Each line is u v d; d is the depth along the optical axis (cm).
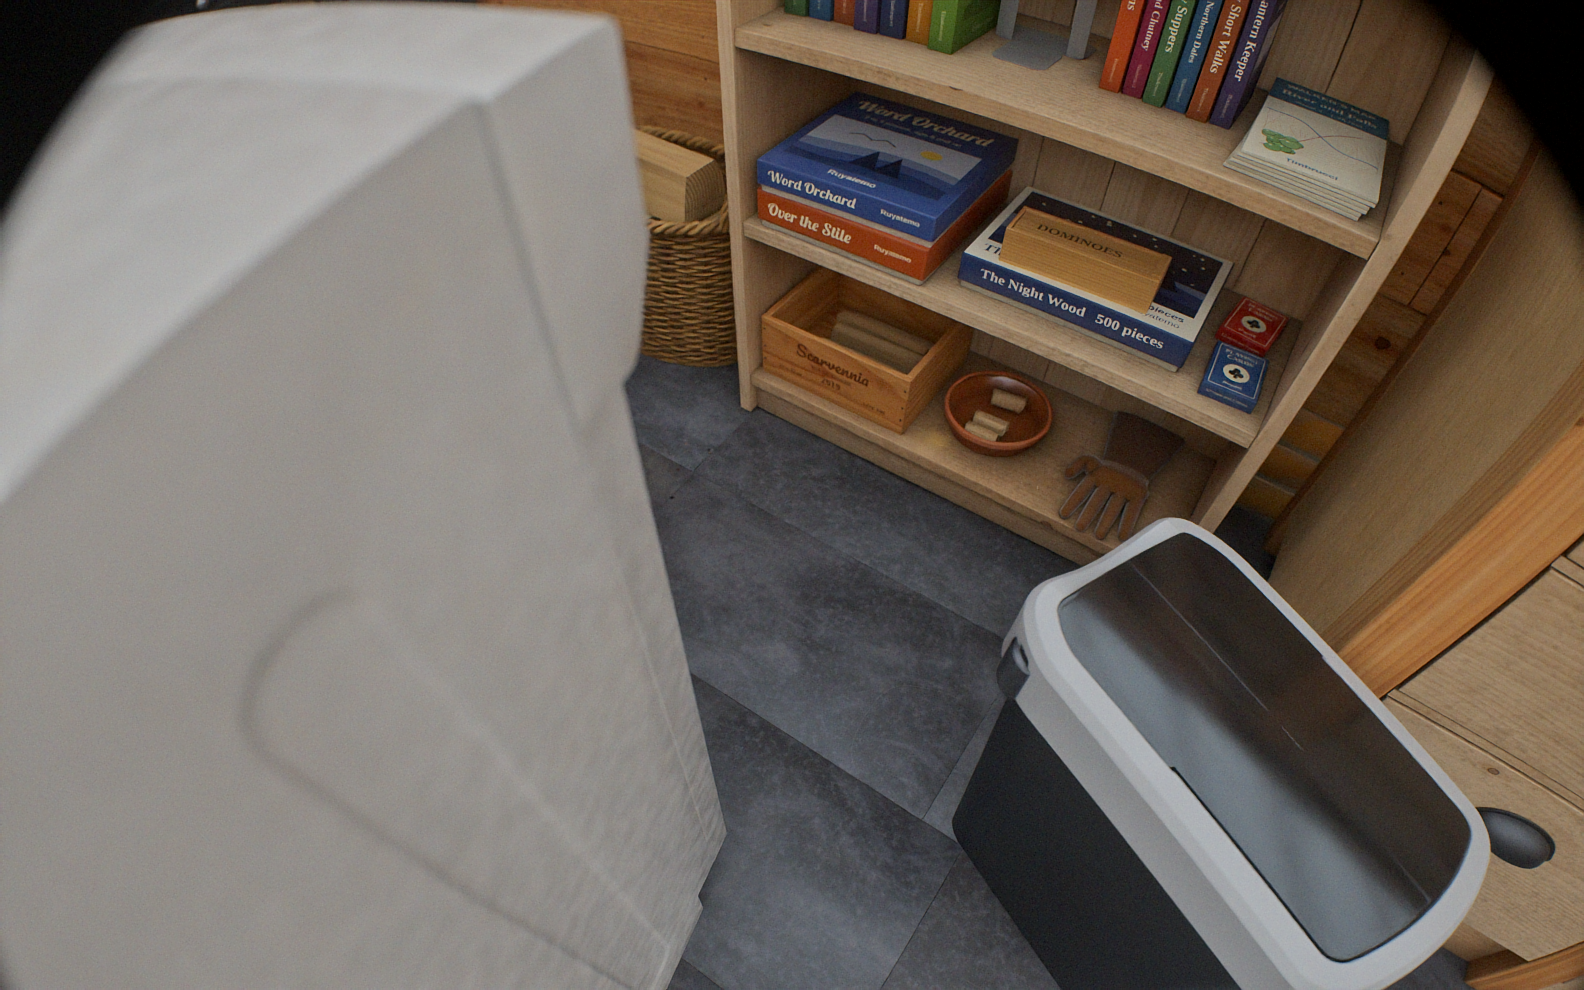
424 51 21.1
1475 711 58.4
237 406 16.1
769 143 101.1
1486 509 47.6
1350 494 85.1
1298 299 94.4
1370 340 93.6
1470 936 82.4
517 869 39.0
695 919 88.8
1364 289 65.8
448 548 25.1
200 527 16.2
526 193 22.0
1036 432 119.7
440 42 21.5
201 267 15.0
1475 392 59.7
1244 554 119.9
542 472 28.9
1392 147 73.6
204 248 15.4
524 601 30.7
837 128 101.1
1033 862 77.5
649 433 133.0
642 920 66.5
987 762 77.8
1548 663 51.1
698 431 133.3
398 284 19.3
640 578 40.9
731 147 96.5
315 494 19.1
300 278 16.4
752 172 101.4
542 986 47.2
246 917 21.1
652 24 120.6
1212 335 93.5
